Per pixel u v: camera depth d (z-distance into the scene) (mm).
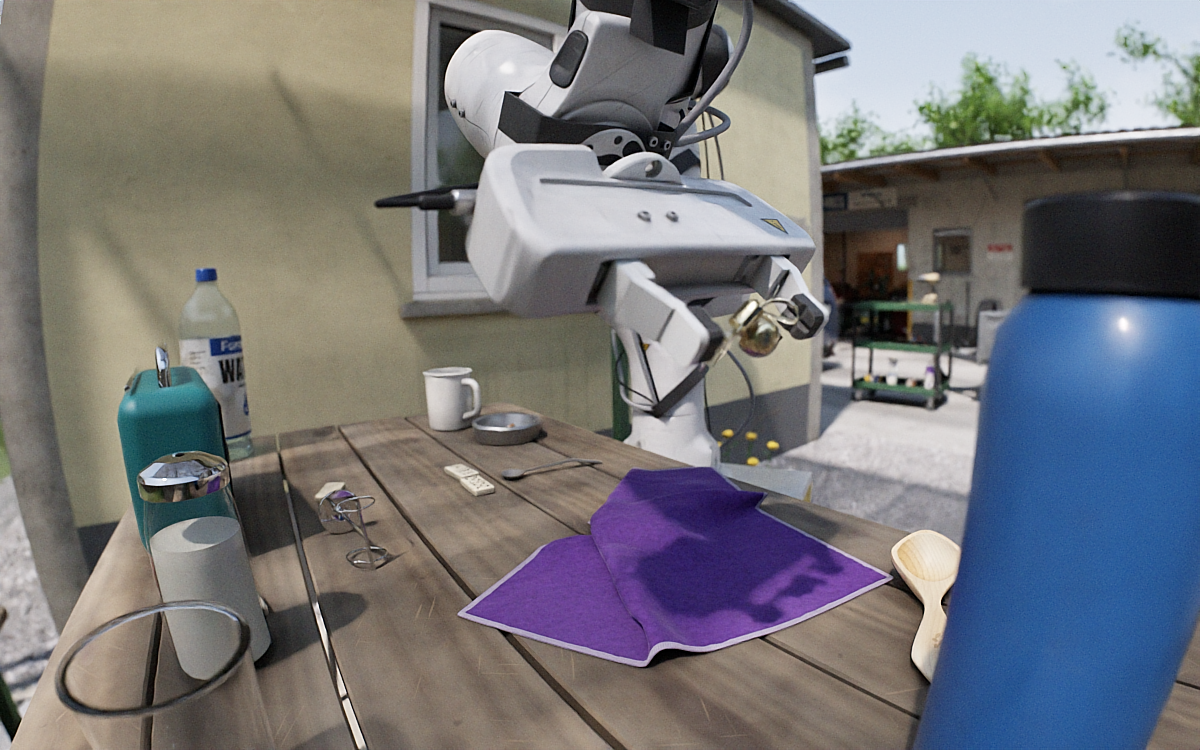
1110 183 6041
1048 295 117
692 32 325
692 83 368
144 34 1079
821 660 289
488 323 1885
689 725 244
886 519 2134
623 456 727
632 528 452
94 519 1127
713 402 2689
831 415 4087
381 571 406
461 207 223
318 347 1524
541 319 2021
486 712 255
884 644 296
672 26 244
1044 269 117
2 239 927
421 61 1615
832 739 224
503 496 580
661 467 676
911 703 241
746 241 263
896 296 11475
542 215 204
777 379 3036
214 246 1301
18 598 1268
